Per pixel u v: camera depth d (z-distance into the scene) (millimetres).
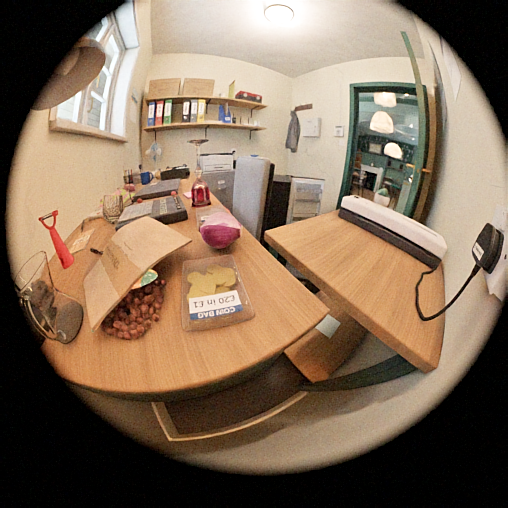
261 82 1622
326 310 150
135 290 128
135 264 139
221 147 1846
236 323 135
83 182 286
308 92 1680
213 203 481
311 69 1376
